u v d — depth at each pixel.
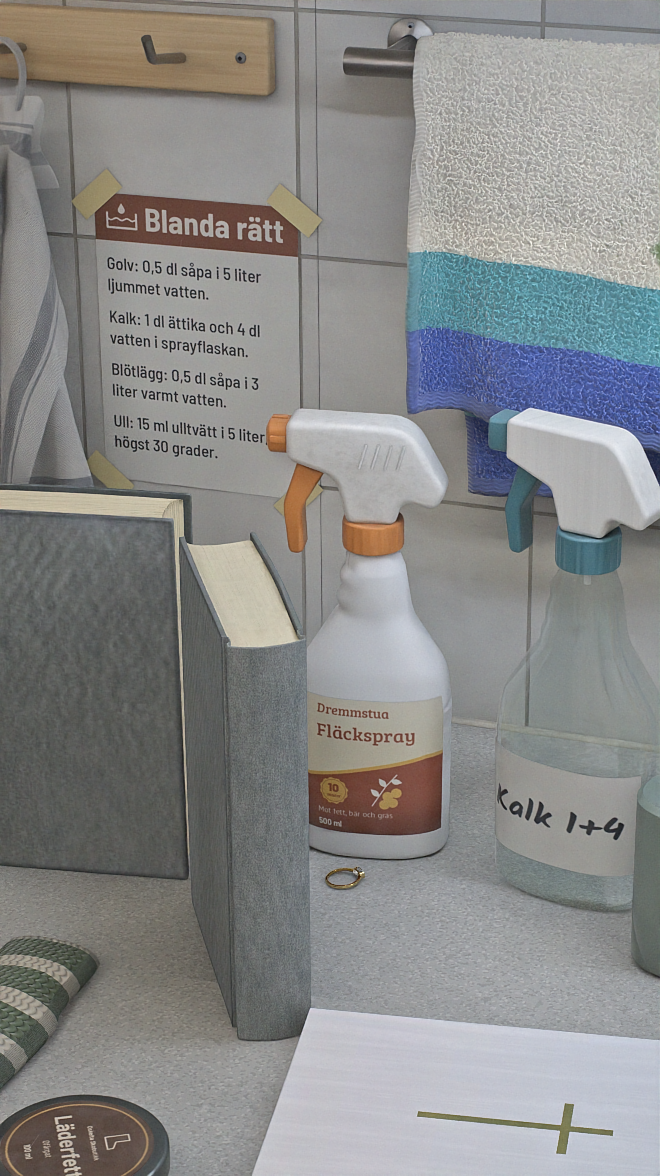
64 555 1.391
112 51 1.534
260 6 1.507
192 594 1.316
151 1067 1.288
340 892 1.447
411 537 1.607
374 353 1.567
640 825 1.339
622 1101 1.228
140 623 1.400
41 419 1.591
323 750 1.458
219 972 1.349
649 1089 1.237
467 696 1.637
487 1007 1.336
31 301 1.566
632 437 1.349
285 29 1.507
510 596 1.600
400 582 1.427
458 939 1.399
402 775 1.455
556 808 1.407
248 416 1.612
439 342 1.477
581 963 1.375
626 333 1.431
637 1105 1.225
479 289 1.449
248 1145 1.226
